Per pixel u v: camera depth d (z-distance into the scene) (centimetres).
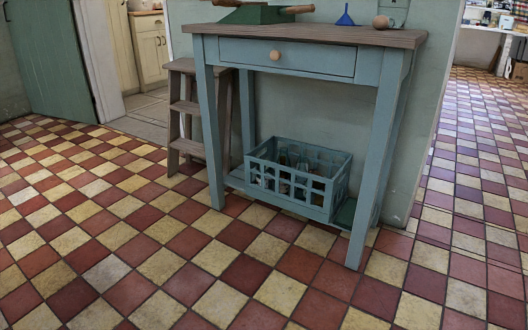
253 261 114.4
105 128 237.5
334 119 125.7
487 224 130.9
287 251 119.4
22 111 268.6
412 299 97.5
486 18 438.7
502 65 431.3
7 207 140.4
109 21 275.4
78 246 119.0
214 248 120.4
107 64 235.2
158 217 137.6
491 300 94.3
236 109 153.8
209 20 139.2
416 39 65.4
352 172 131.8
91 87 229.6
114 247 119.6
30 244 118.1
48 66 231.6
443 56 93.5
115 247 119.6
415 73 100.8
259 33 86.9
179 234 127.6
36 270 105.7
